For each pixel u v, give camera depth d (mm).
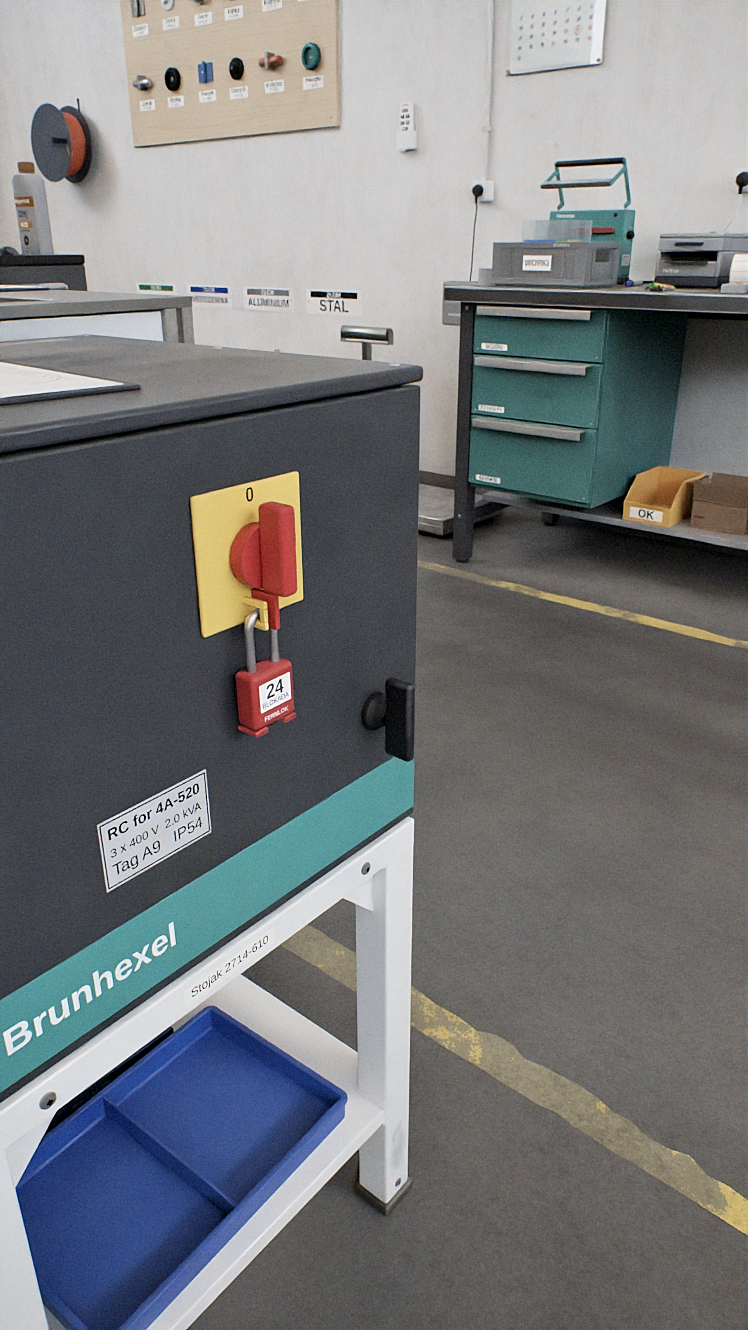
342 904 1499
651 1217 1016
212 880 650
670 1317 921
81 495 490
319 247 3909
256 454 578
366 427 652
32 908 536
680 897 1514
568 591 2852
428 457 3893
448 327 3630
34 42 4638
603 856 1616
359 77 3531
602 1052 1224
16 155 5017
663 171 2943
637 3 2838
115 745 552
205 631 579
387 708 731
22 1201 860
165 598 552
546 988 1329
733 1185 1050
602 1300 936
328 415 619
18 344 830
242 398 558
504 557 3163
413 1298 938
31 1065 566
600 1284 951
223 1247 824
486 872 1575
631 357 2688
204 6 3870
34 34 4619
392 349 3835
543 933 1435
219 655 599
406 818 845
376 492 679
